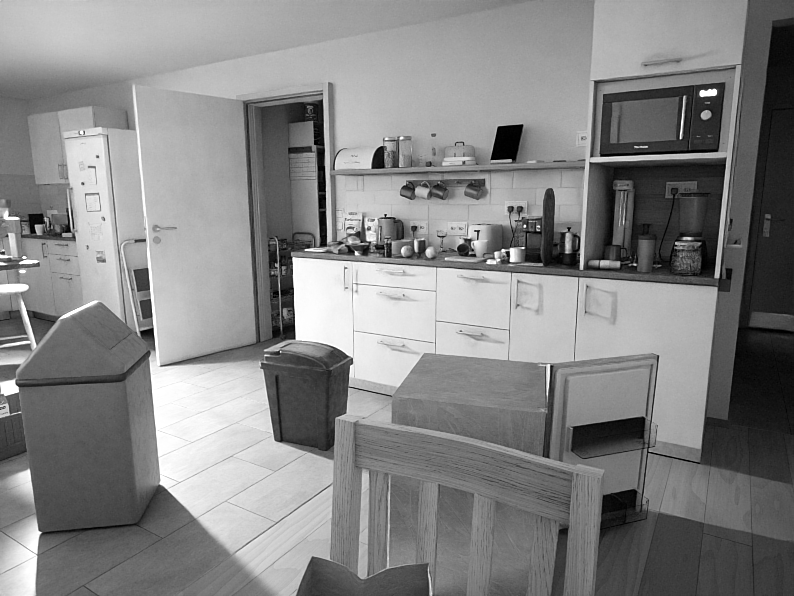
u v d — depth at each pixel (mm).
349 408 3331
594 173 2707
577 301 2734
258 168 4670
